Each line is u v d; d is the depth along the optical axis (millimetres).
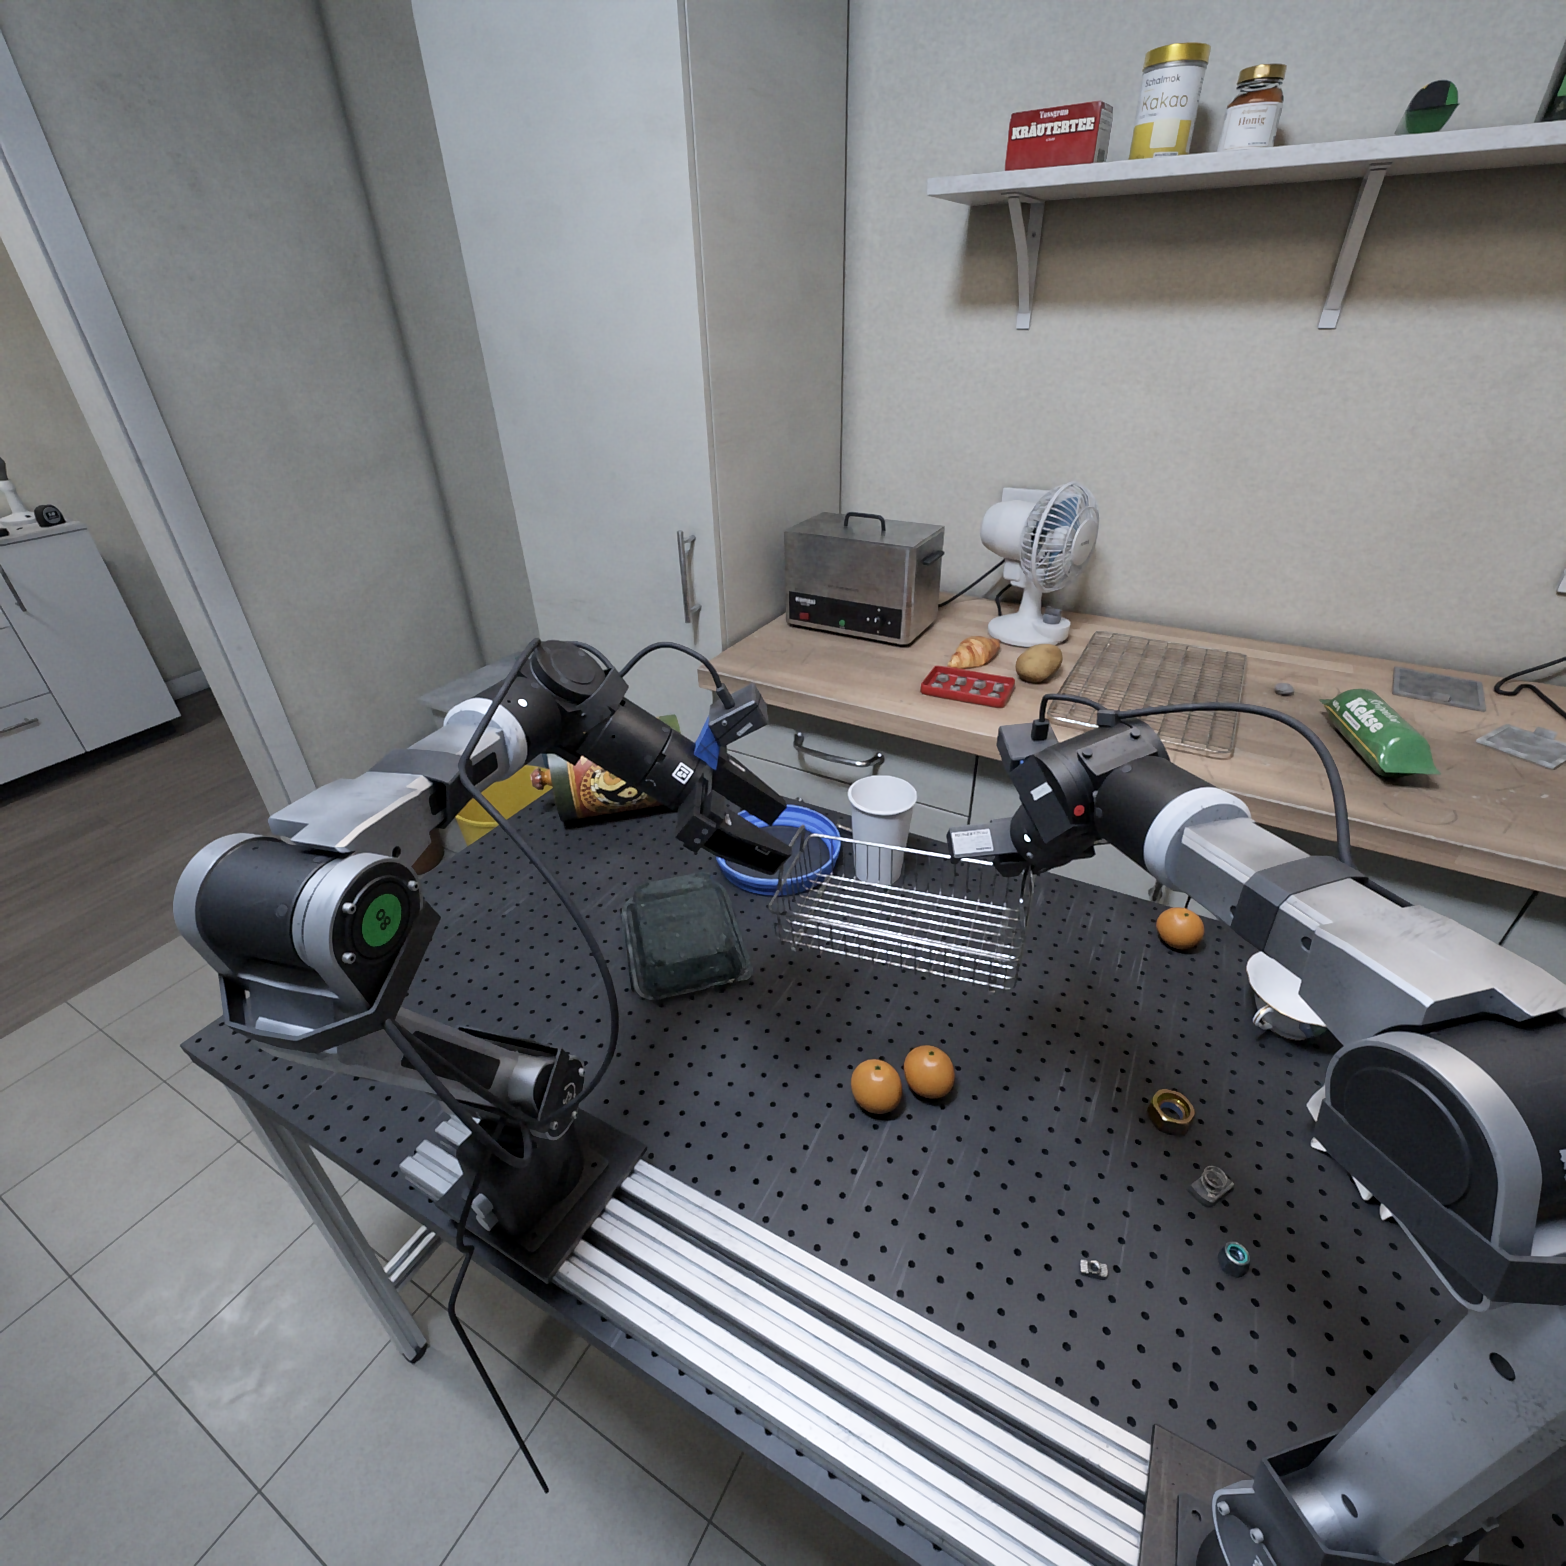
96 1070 1760
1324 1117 292
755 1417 545
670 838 1149
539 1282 632
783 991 892
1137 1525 479
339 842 373
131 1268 1394
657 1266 612
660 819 1192
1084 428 1439
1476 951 287
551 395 1385
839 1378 547
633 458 1361
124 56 1553
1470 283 1108
